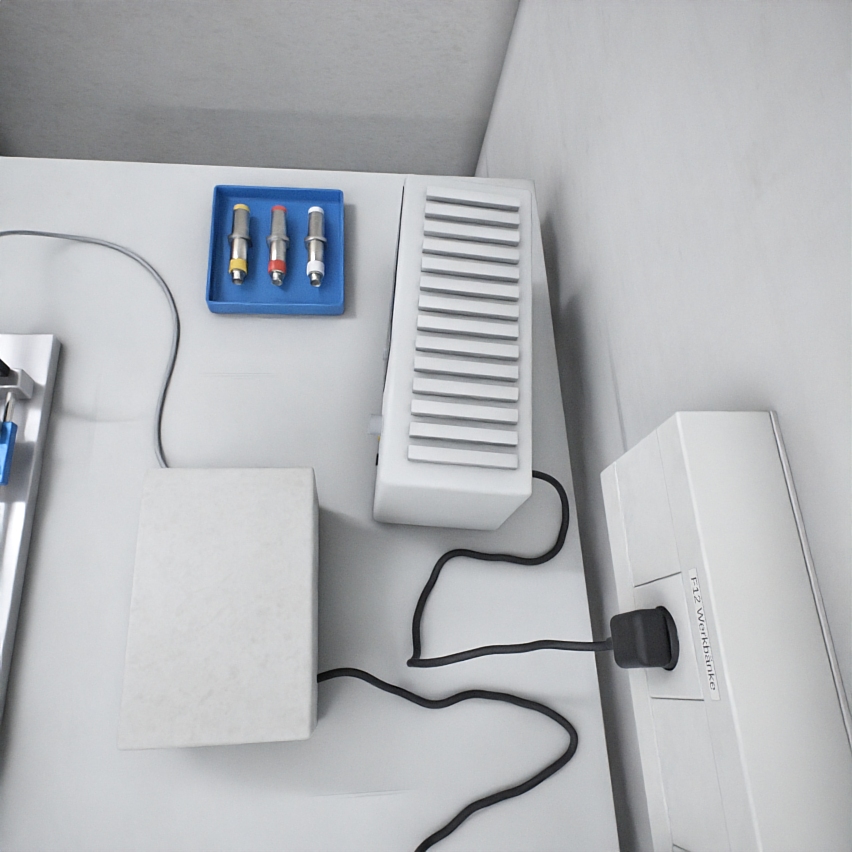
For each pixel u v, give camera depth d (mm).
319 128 1202
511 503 545
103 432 646
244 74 1088
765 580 373
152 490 513
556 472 687
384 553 638
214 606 490
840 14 357
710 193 484
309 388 687
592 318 712
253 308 697
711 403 484
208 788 554
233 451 655
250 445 659
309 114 1171
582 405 743
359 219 766
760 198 426
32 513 608
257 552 507
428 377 547
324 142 1234
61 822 534
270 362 692
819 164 374
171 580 492
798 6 390
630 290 618
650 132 577
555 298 835
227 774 559
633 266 612
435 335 561
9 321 674
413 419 532
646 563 446
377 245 757
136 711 460
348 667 599
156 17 988
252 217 747
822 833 331
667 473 414
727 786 352
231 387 677
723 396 469
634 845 617
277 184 770
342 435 674
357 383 695
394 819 562
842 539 358
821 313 373
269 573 502
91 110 1140
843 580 358
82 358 669
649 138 579
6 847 524
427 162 1295
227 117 1168
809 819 332
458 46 1059
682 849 401
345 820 557
